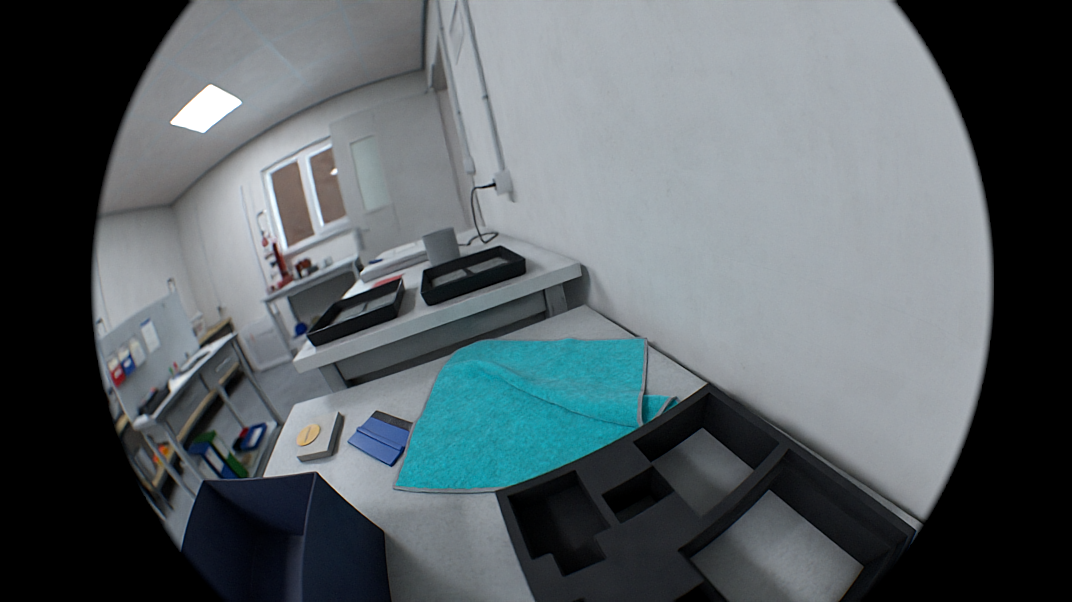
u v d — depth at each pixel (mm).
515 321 560
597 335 437
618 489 160
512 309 551
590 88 344
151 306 435
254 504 108
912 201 57
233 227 1946
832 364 149
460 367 409
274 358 2352
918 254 60
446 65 1194
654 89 248
